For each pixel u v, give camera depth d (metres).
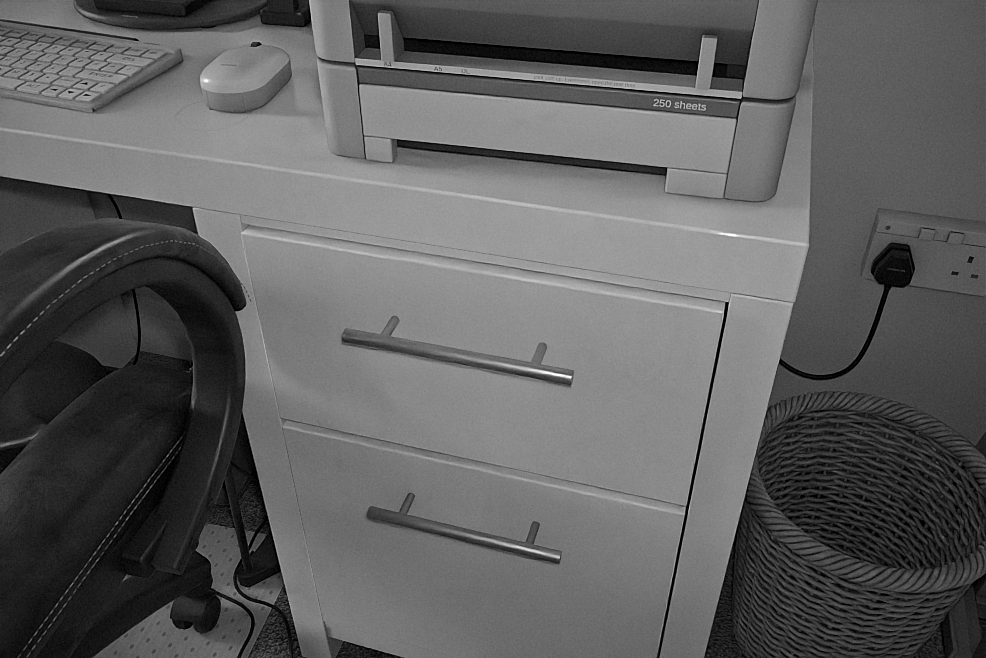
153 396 0.789
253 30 0.939
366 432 0.835
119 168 0.733
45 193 1.357
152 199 0.743
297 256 0.728
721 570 0.812
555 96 0.618
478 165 0.687
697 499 0.766
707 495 0.760
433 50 0.656
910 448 1.085
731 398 0.690
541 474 0.798
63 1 1.021
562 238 0.647
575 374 0.716
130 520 0.723
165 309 1.578
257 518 1.331
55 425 0.752
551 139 0.638
